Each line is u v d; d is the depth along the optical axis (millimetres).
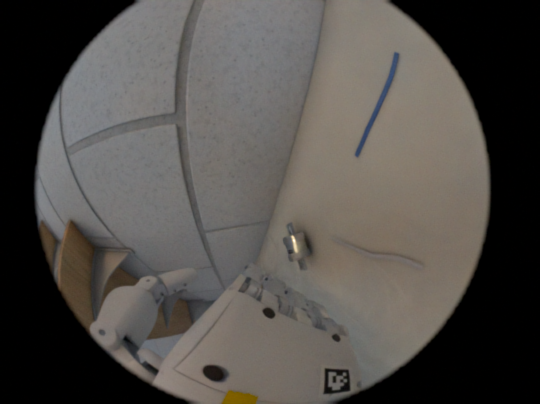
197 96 108
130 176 126
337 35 66
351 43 60
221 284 565
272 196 242
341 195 119
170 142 127
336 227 127
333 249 131
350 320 90
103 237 158
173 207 184
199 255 300
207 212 215
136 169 126
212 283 504
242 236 298
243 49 88
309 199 165
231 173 183
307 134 153
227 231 267
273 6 52
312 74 120
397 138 62
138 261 245
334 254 129
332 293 126
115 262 165
